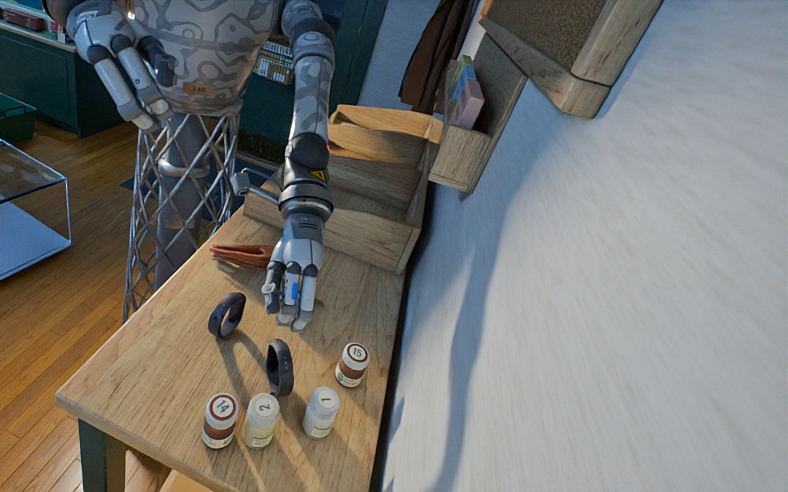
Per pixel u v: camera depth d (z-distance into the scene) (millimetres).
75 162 2485
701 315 134
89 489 550
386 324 651
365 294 702
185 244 1195
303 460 448
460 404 312
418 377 467
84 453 510
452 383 347
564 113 315
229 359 537
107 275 1770
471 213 497
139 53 308
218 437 424
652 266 163
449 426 318
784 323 108
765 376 108
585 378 179
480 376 294
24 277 1668
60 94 2606
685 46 194
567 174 271
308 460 449
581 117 281
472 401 292
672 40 206
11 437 1173
